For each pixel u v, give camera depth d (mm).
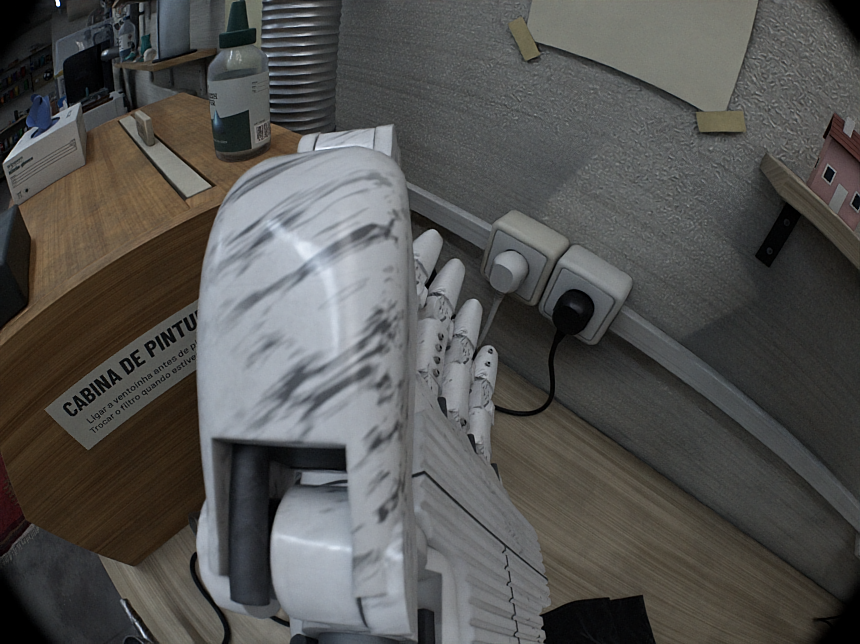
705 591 320
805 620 212
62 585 510
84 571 604
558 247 385
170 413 244
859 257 116
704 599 311
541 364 531
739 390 326
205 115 324
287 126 389
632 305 388
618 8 222
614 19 232
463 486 68
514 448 476
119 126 316
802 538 294
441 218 492
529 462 464
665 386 403
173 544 305
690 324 345
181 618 243
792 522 308
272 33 304
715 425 370
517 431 495
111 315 166
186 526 326
